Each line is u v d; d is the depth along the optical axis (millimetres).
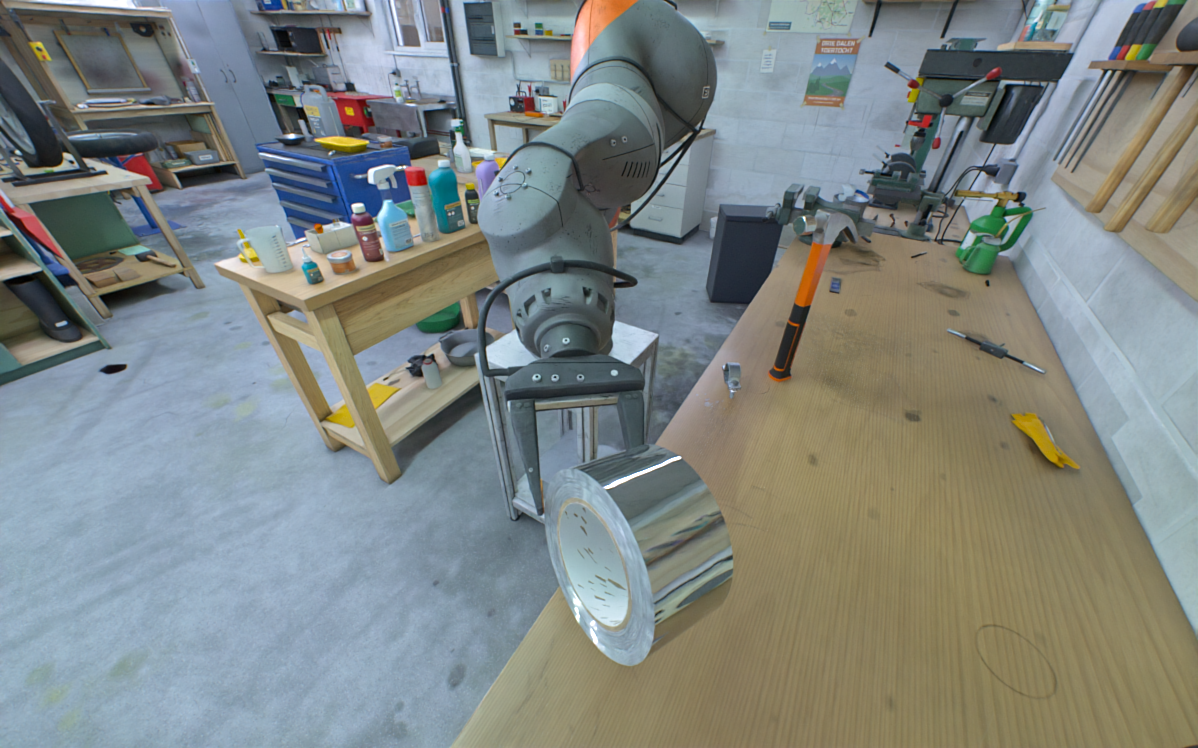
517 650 471
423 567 1478
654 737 414
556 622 495
